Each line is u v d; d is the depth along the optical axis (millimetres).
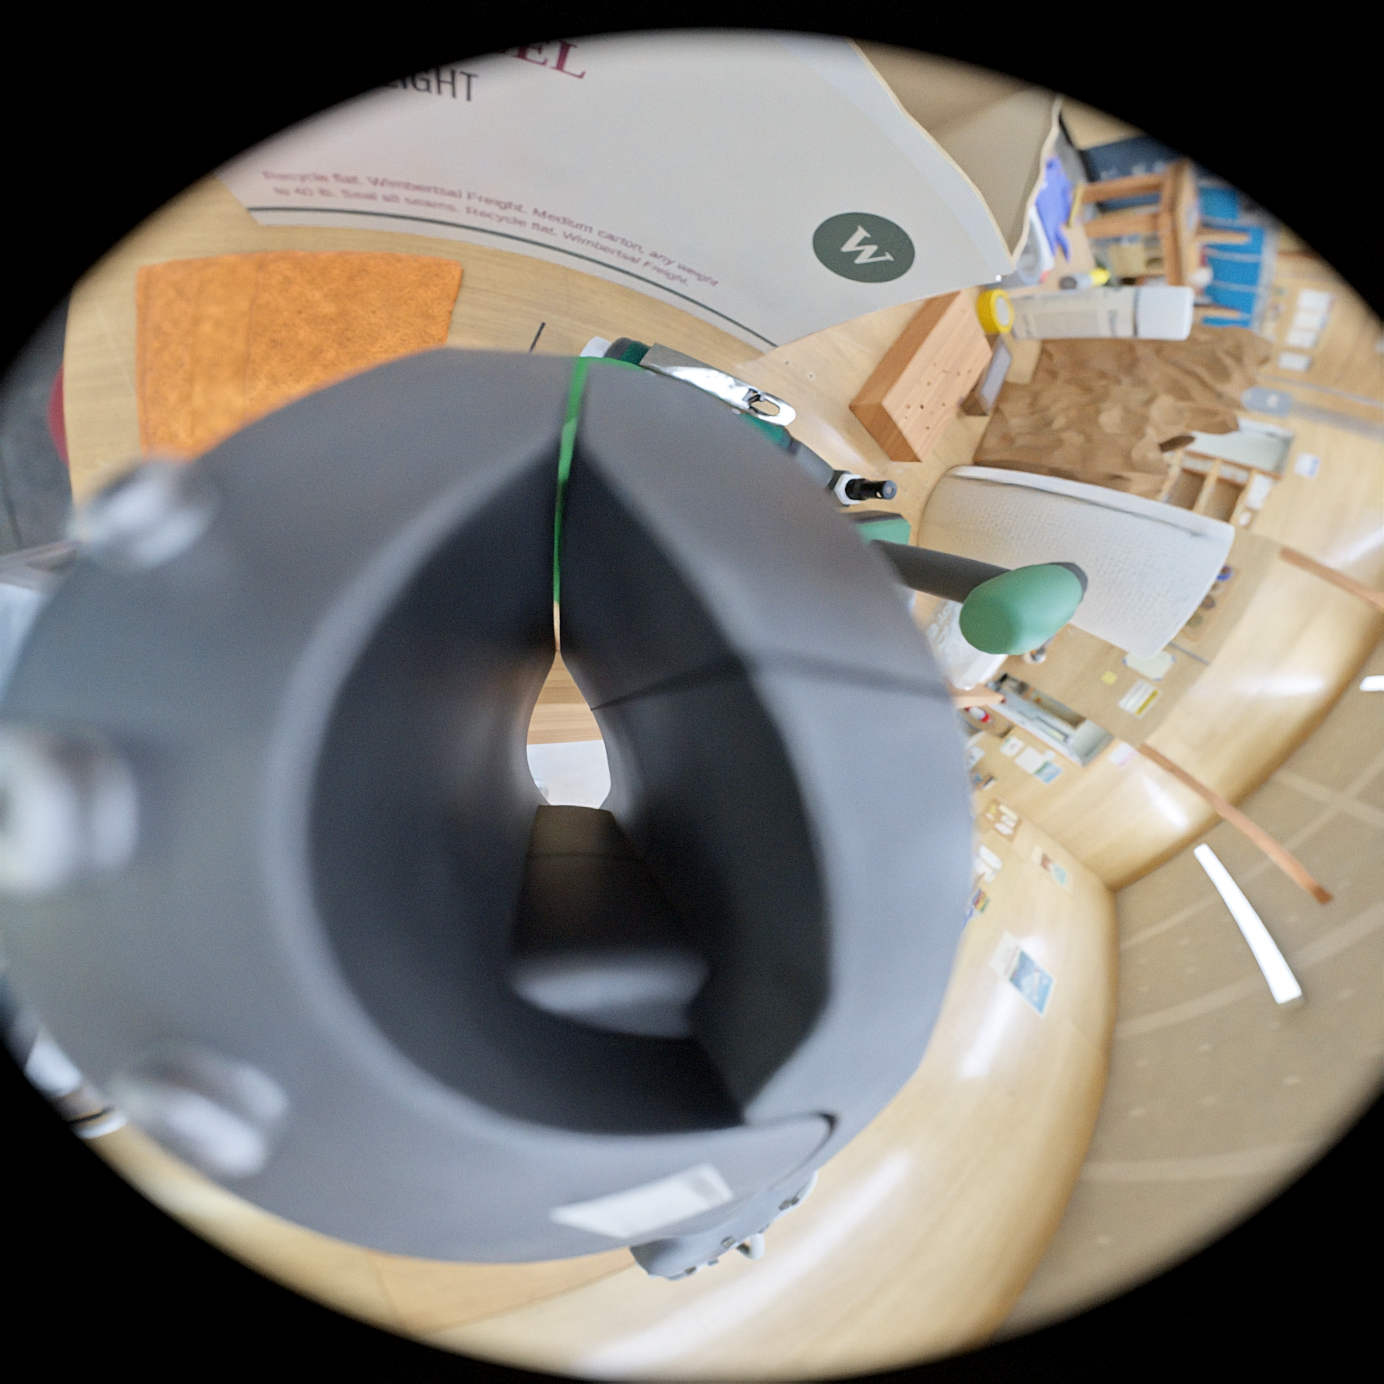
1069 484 183
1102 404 132
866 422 199
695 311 100
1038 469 246
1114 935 1500
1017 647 142
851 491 173
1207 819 1414
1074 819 2658
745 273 64
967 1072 678
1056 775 2896
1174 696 1065
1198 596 115
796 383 162
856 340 140
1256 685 1077
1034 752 3136
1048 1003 987
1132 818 2103
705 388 109
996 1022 919
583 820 59
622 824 62
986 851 2351
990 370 161
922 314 119
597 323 94
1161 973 786
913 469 261
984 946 1414
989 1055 744
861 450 225
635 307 92
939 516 297
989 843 2475
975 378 161
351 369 54
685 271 66
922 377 152
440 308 51
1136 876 1921
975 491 253
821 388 170
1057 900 1880
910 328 131
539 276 59
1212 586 772
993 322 123
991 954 1356
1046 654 1753
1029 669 1864
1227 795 1277
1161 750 1920
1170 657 1069
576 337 97
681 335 114
